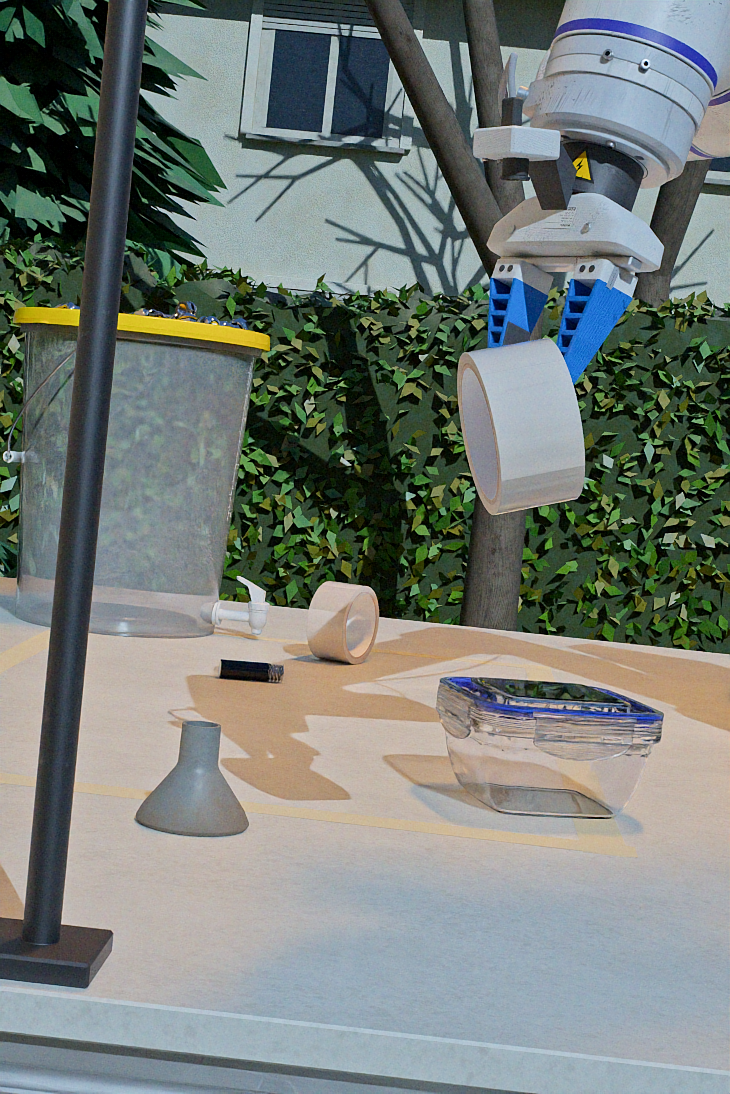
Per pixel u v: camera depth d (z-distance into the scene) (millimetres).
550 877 1125
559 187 1010
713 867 1202
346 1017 811
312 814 1238
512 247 1050
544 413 961
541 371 969
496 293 1062
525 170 998
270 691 1807
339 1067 799
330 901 1012
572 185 1014
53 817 831
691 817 1370
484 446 1042
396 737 1602
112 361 825
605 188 1012
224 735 1521
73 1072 826
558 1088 794
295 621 2508
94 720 1529
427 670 2108
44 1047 815
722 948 997
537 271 1053
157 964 862
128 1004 802
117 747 1415
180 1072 812
